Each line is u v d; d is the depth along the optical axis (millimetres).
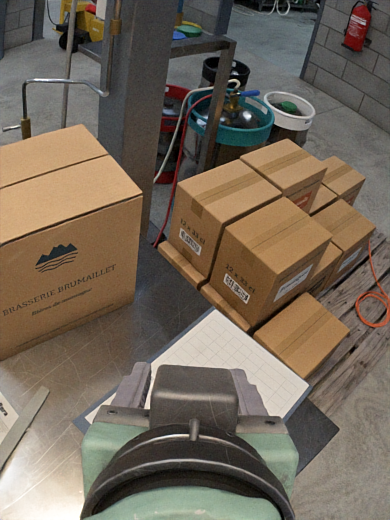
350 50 3088
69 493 508
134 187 574
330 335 1274
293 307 1326
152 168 989
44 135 629
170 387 151
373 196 2515
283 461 144
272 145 1485
